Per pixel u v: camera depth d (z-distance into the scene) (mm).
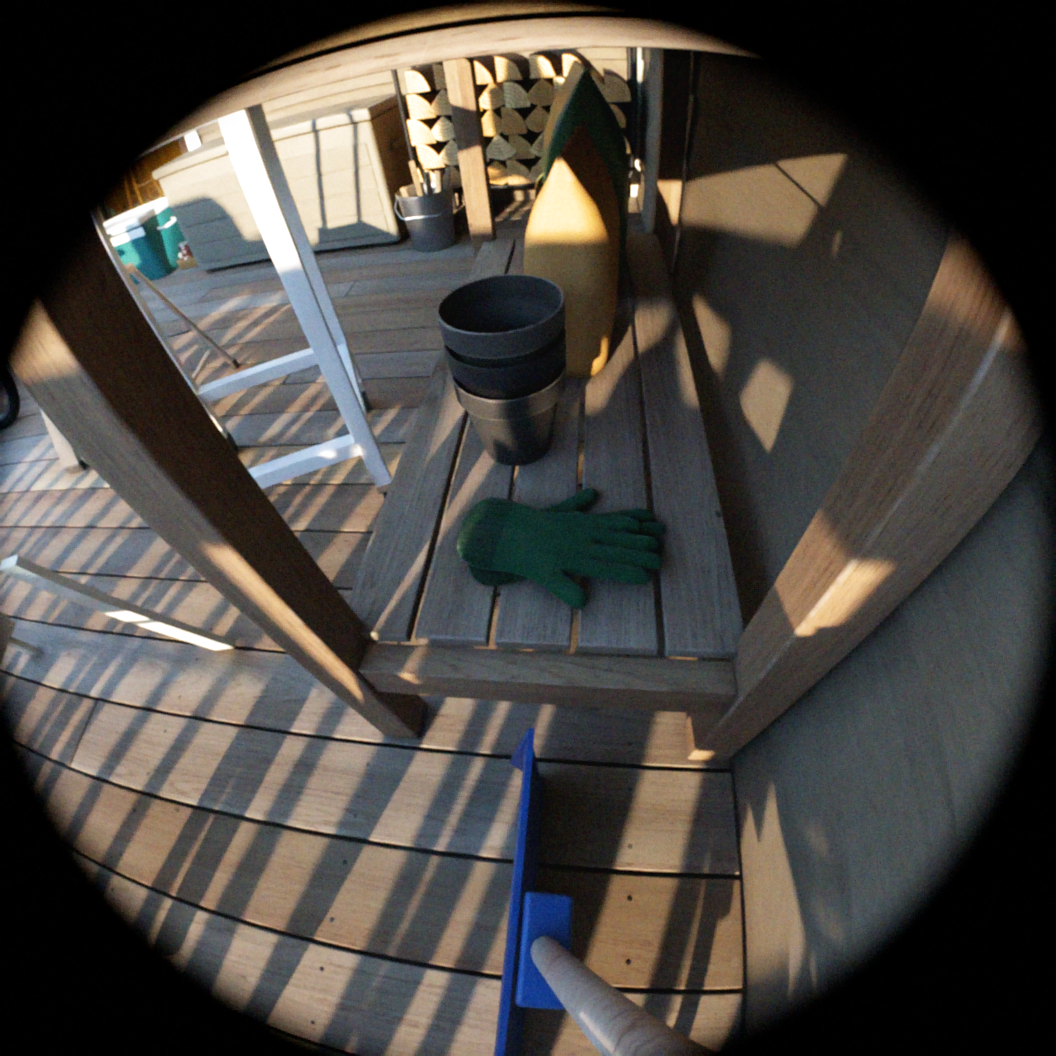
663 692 492
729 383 784
